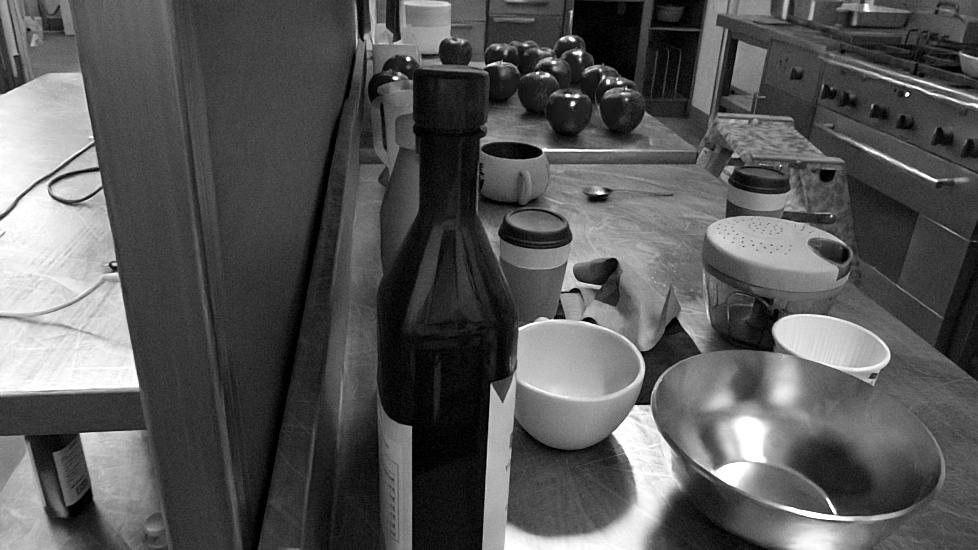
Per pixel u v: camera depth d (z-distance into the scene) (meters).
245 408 0.334
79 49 0.226
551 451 0.543
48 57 6.440
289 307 0.492
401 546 0.371
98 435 1.436
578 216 0.980
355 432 0.553
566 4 4.861
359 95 1.266
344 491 0.497
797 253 0.640
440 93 0.295
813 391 0.541
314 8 0.713
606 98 1.282
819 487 0.516
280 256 0.453
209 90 0.274
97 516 1.246
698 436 0.539
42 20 7.818
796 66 2.626
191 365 0.275
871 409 0.513
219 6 0.294
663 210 1.014
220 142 0.291
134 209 0.248
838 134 2.294
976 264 1.898
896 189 2.124
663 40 5.657
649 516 0.487
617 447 0.550
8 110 1.276
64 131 1.174
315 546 0.374
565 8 4.879
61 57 6.464
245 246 0.340
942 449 0.563
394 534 0.372
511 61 1.684
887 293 2.169
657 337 0.670
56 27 7.918
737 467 0.534
